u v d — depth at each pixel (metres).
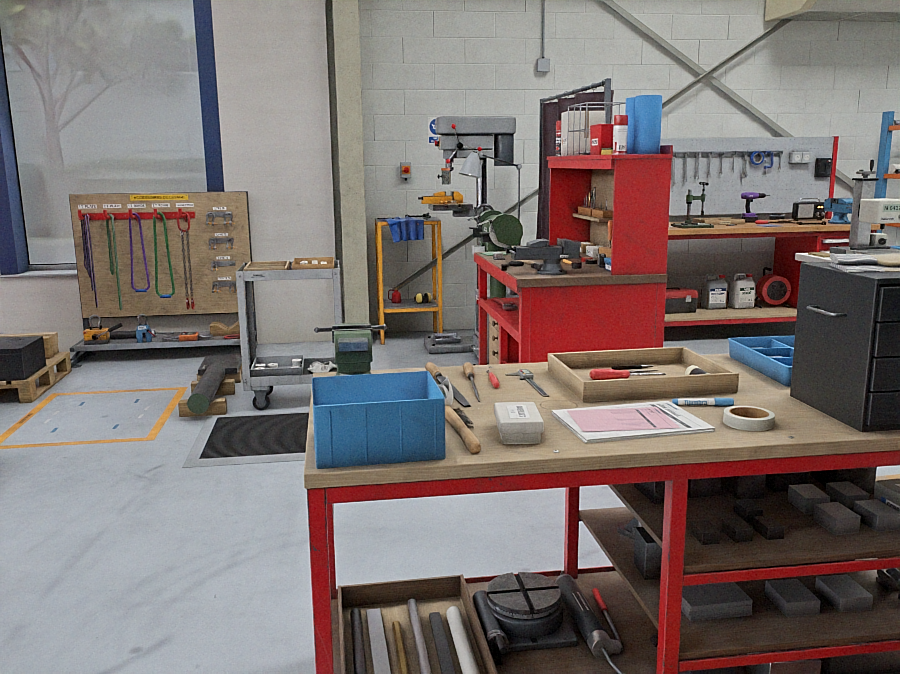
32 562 2.960
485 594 2.215
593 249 4.435
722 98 6.883
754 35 6.810
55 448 4.147
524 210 6.838
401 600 2.296
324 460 1.515
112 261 6.032
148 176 6.324
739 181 6.838
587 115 4.396
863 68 7.007
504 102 6.628
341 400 1.711
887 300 1.627
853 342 1.702
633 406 1.856
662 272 3.769
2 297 6.146
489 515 3.303
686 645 1.734
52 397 5.057
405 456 1.543
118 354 6.187
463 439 1.639
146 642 2.456
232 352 6.211
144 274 6.173
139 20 6.087
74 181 6.255
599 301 3.756
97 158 6.244
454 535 3.130
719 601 1.838
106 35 6.076
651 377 1.944
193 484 3.659
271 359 5.013
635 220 3.698
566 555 2.412
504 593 2.160
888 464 1.675
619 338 3.808
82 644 2.451
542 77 6.629
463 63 6.517
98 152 6.237
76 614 2.614
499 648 1.944
